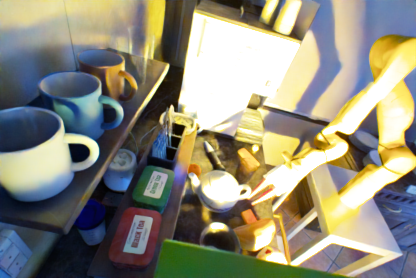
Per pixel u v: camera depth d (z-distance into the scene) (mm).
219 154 1041
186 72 923
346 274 1013
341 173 1109
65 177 280
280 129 1980
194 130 863
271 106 1805
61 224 257
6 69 337
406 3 1270
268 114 1886
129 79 398
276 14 851
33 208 263
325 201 935
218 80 933
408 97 644
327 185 1015
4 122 252
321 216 897
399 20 1328
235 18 808
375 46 602
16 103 371
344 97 1696
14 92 362
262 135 1130
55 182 267
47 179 254
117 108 336
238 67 886
